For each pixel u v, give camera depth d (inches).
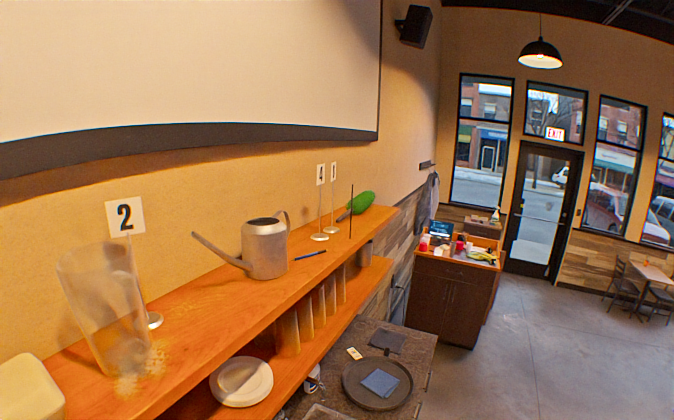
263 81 31.07
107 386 15.34
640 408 68.79
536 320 132.34
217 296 27.14
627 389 79.21
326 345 39.09
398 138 93.20
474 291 103.99
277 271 30.90
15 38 9.35
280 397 30.31
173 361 18.54
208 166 29.11
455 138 173.69
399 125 91.90
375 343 66.05
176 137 23.12
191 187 27.72
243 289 28.64
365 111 59.76
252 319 24.05
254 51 28.47
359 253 62.13
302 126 40.31
